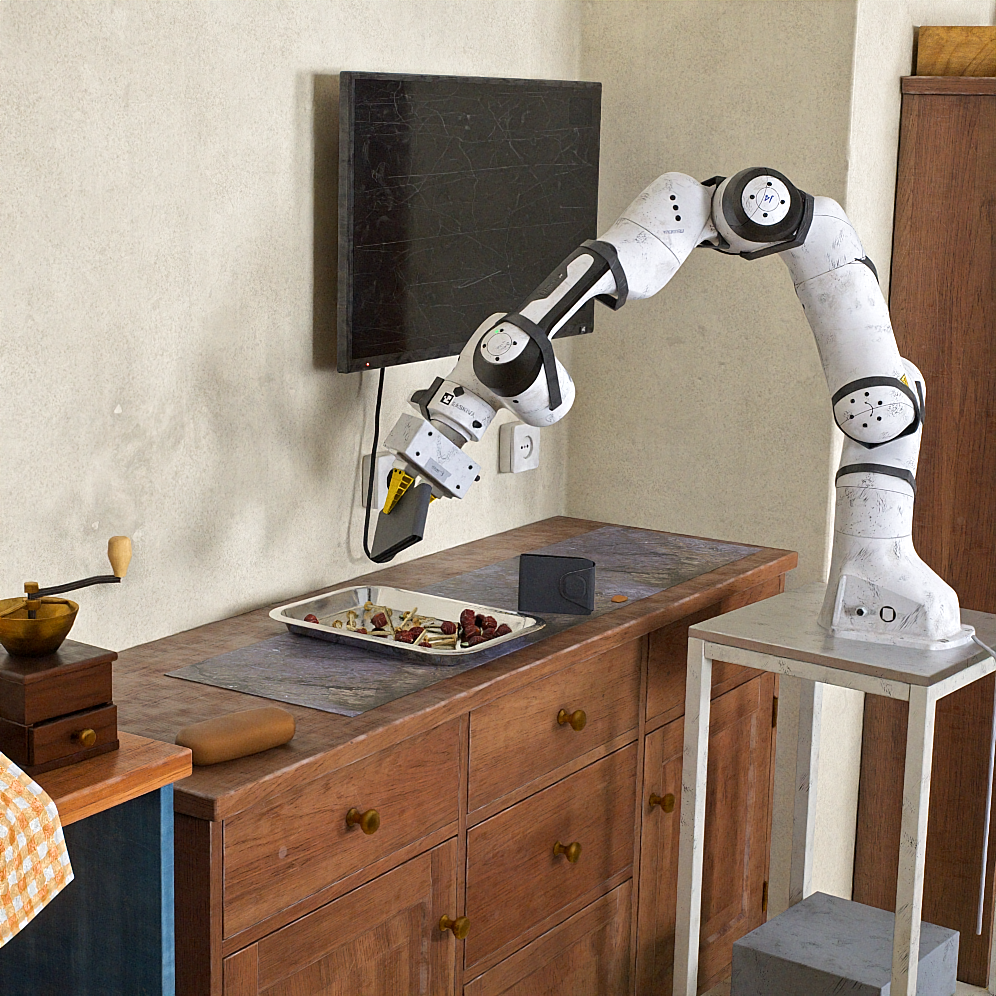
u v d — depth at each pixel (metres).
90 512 2.610
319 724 2.391
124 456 2.652
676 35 3.398
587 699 2.854
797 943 2.964
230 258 2.785
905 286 3.453
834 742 3.519
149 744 2.052
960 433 3.440
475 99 3.105
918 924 2.725
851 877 3.679
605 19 3.466
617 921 3.024
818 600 3.033
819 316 2.796
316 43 2.888
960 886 3.566
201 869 2.175
